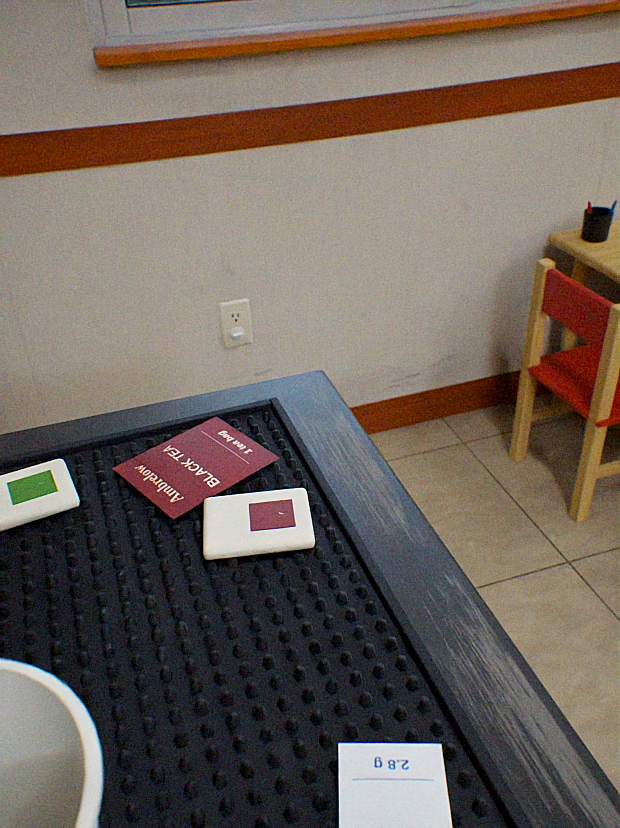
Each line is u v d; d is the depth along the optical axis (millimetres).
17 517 418
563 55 1669
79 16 1348
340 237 1718
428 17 1573
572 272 1880
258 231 1648
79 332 1639
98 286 1600
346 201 1678
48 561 398
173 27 1446
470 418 2092
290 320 1788
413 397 2028
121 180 1505
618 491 1820
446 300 1902
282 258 1699
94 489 453
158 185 1532
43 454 477
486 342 2014
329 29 1502
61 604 380
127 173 1502
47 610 377
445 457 1951
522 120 1716
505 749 312
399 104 1602
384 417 2032
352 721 320
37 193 1470
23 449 496
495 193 1789
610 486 1836
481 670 343
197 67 1446
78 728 196
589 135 1791
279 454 474
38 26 1337
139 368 1728
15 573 399
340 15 1529
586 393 1666
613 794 297
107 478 461
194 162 1531
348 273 1772
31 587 387
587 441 1626
